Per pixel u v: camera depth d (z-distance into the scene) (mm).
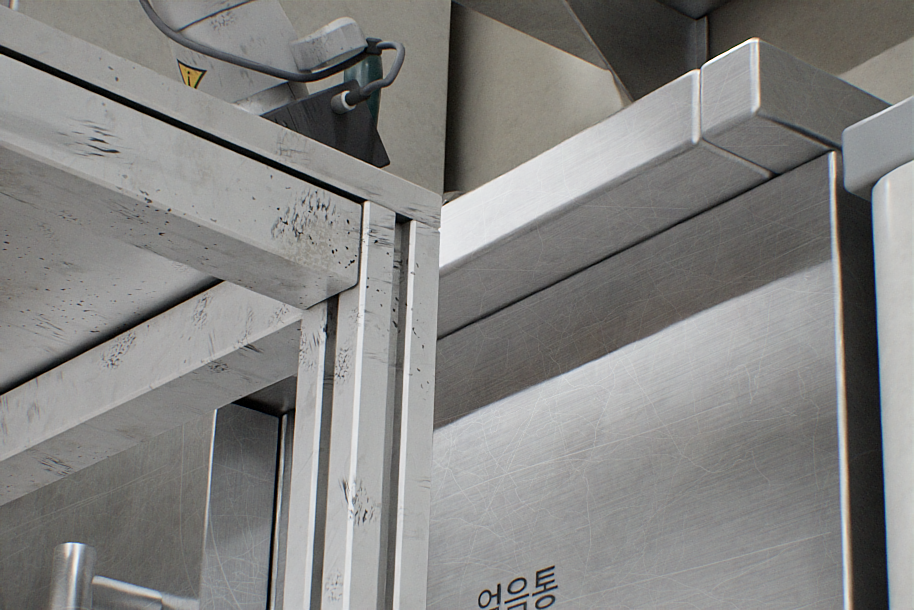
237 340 995
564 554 1064
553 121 2236
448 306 1159
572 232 1082
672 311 1053
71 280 1030
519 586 1083
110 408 1062
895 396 912
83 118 867
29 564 1383
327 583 892
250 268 925
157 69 2112
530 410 1115
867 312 980
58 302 1051
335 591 886
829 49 1952
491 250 1102
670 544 1009
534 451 1103
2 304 1055
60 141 857
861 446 951
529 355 1128
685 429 1023
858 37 1928
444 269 1125
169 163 888
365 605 885
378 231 948
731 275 1028
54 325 1074
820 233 991
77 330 1078
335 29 1374
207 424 1264
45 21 2050
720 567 981
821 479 949
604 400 1073
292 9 2238
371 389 920
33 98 854
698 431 1016
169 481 1279
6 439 1126
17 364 1116
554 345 1114
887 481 908
